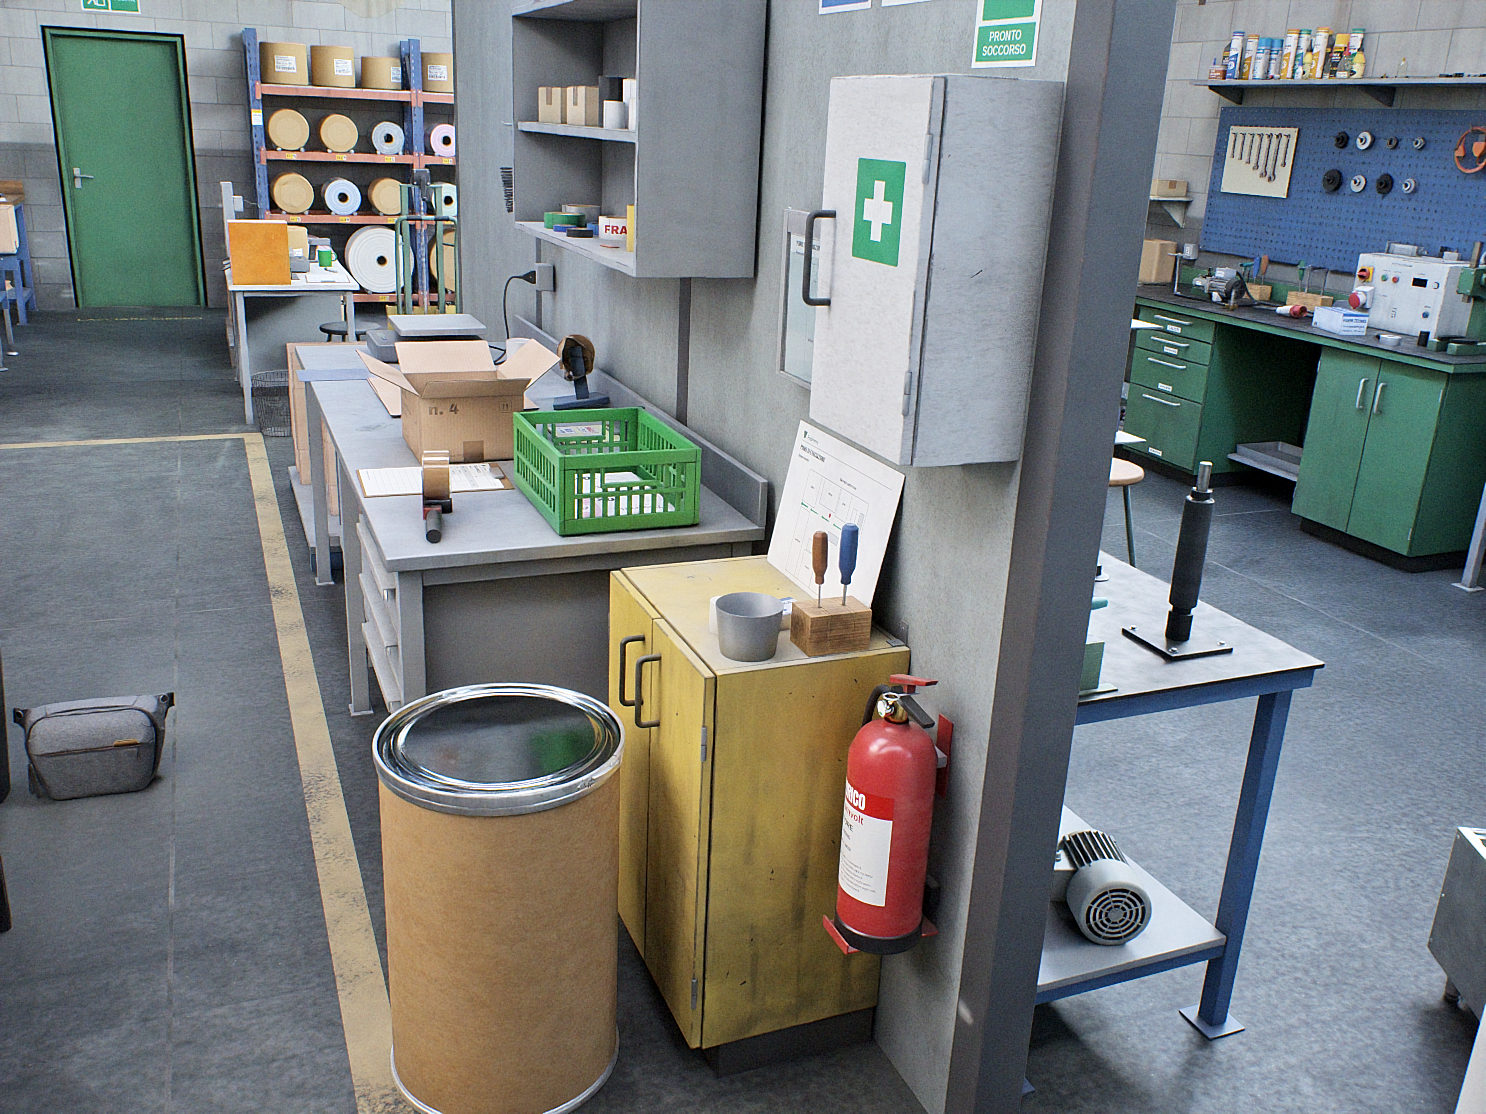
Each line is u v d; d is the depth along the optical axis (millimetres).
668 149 2497
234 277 6555
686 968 2260
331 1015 2443
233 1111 2200
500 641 2595
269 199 10367
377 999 2491
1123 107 1628
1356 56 5978
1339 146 6203
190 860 2914
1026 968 2066
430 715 2230
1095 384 1749
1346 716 3943
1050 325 1749
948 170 1654
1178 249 7336
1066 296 1712
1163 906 2535
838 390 1922
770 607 2163
